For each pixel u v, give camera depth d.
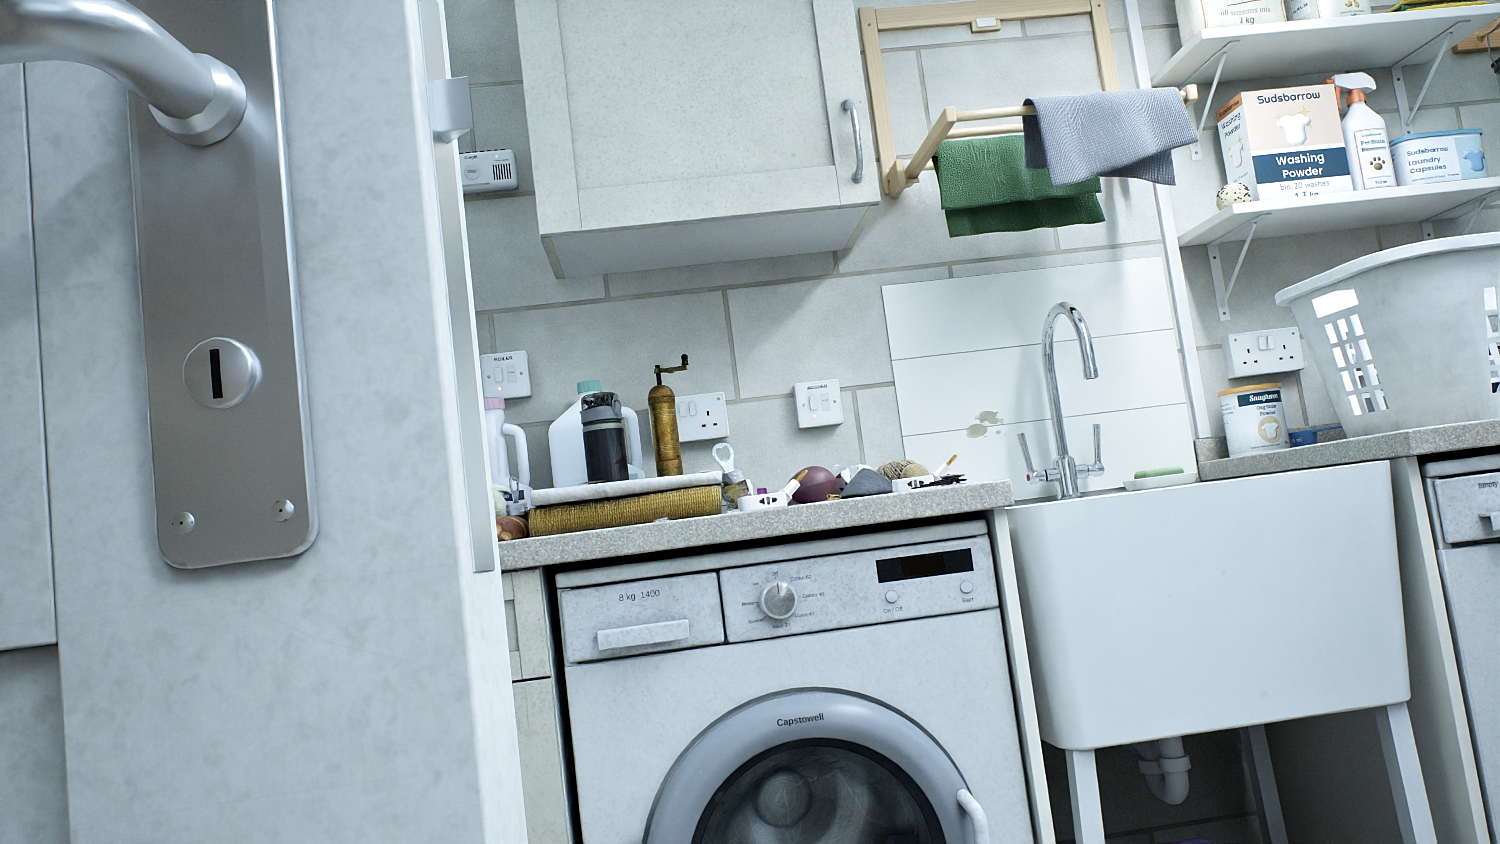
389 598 0.289
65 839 0.291
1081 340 1.916
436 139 0.317
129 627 0.289
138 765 0.285
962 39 2.239
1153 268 2.207
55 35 0.244
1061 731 1.519
